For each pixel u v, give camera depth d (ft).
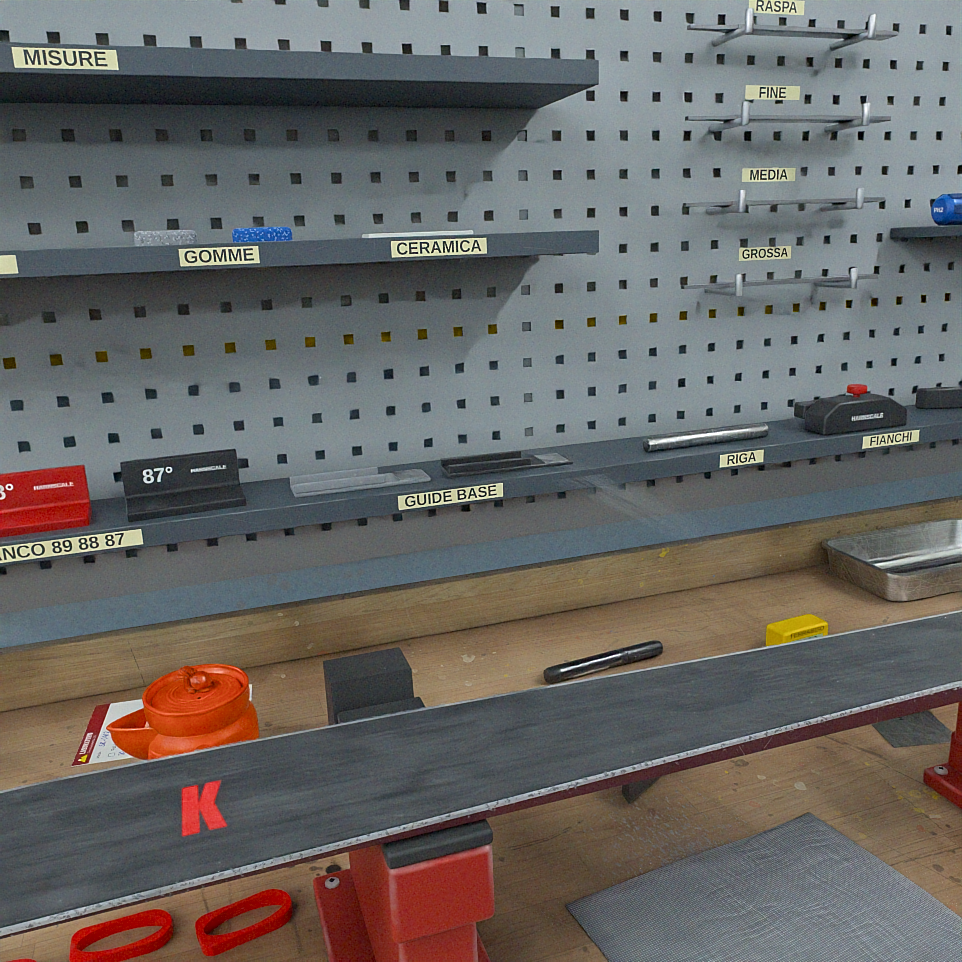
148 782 1.397
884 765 2.297
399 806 1.314
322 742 1.492
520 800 1.327
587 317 3.075
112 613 2.838
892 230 3.388
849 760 2.325
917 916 1.783
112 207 2.514
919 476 3.751
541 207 2.927
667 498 3.362
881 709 1.565
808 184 3.236
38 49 2.001
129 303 2.588
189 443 2.739
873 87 3.228
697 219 3.124
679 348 3.284
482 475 2.789
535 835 2.079
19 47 1.988
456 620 3.184
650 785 2.236
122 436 2.670
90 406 2.620
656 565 3.412
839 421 3.147
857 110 3.229
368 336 2.841
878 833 2.040
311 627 3.009
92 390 2.612
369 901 1.649
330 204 2.706
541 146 2.878
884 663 1.706
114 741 2.192
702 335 3.242
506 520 3.161
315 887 1.885
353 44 2.619
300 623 2.992
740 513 3.556
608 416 3.195
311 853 1.221
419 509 2.573
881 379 3.561
